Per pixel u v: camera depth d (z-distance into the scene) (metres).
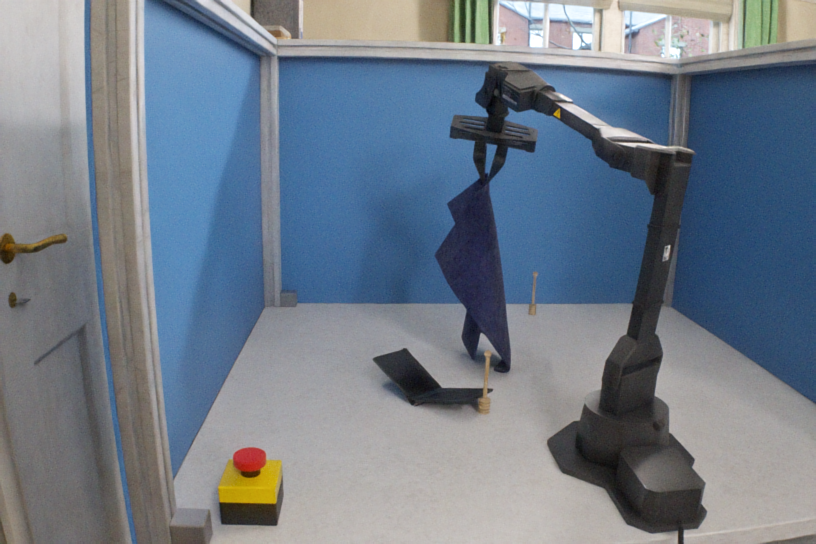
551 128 1.619
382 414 1.055
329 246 1.653
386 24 4.045
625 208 1.679
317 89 1.561
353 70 1.557
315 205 1.627
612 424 0.859
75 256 1.277
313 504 0.794
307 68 1.548
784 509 0.762
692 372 1.246
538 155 1.633
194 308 0.960
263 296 1.621
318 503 0.797
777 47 1.130
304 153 1.595
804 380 1.120
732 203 1.396
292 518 0.762
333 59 1.547
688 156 0.803
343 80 1.561
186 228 0.913
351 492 0.824
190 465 0.871
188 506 0.773
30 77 1.078
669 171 0.782
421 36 4.073
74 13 1.208
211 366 1.066
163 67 0.780
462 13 3.909
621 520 0.762
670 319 1.600
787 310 1.184
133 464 0.654
